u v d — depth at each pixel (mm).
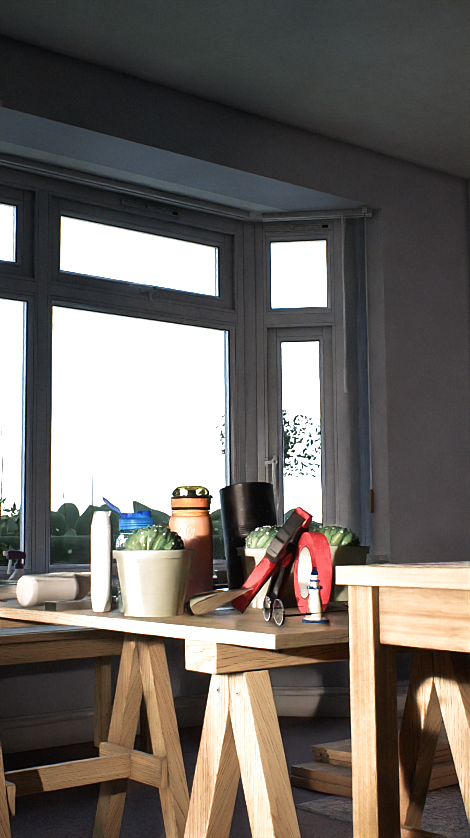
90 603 1759
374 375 4617
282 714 4447
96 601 1680
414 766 1715
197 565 1775
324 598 1554
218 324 4674
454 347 4867
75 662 3945
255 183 4307
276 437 4735
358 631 1240
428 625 1170
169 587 1573
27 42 3597
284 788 1383
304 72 3850
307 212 4678
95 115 3750
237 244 4783
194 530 1780
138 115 3867
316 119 4284
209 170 4149
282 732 4077
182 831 2220
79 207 4303
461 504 4797
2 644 3292
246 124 4193
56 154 3961
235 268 4763
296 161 4346
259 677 1427
